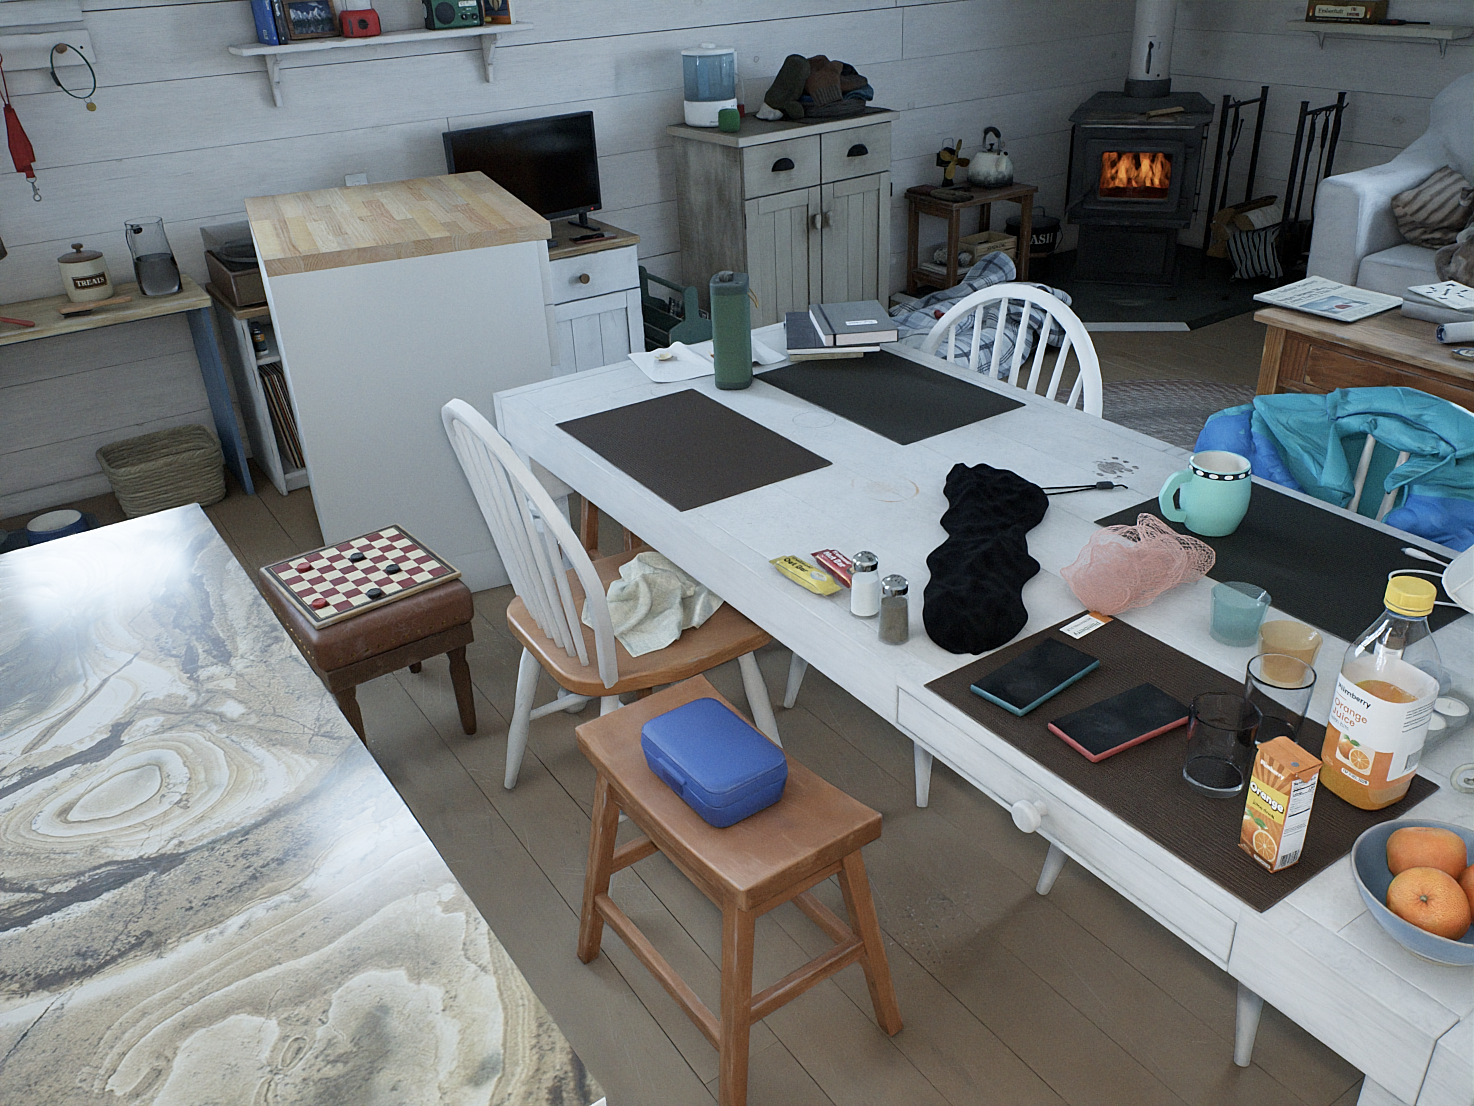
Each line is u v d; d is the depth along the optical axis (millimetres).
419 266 2780
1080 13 5397
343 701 2414
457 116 4038
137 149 3555
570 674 2017
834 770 2475
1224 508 1676
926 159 5221
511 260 2859
